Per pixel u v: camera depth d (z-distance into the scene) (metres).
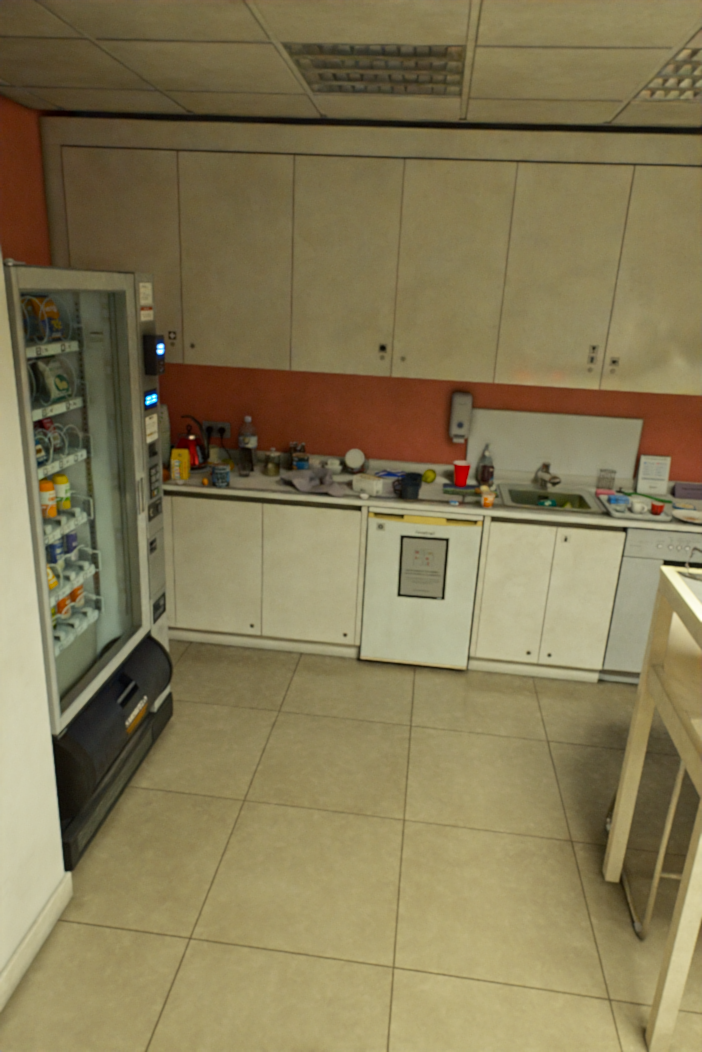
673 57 2.184
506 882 2.356
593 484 3.847
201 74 2.581
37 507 1.903
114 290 2.249
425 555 3.453
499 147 3.140
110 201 3.396
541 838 2.555
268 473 3.742
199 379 3.944
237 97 2.872
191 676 3.483
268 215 3.331
